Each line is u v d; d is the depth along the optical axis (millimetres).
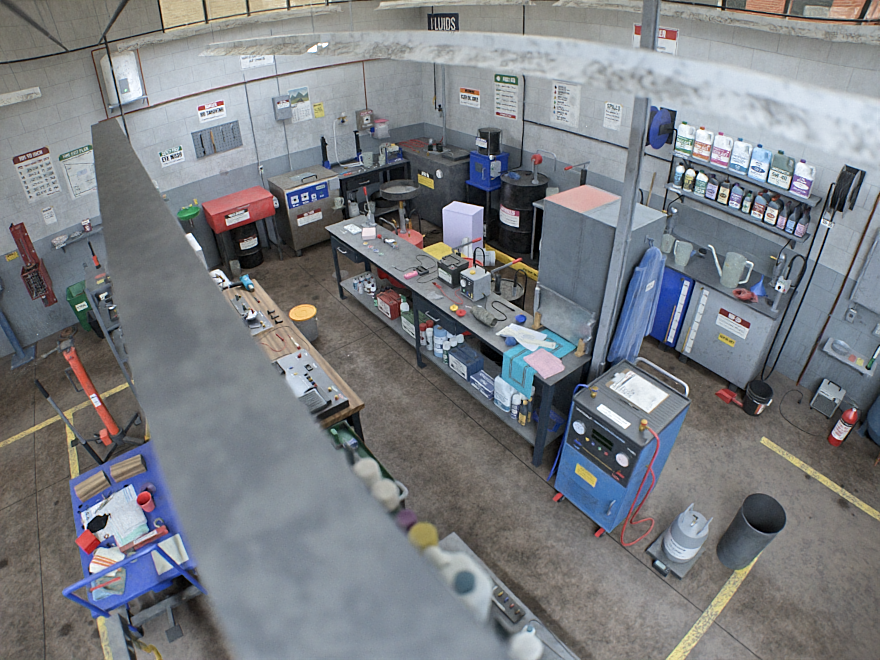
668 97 861
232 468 582
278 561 481
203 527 511
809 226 3502
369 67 6283
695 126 4014
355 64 6136
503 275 5792
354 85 6291
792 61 3039
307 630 420
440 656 401
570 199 3027
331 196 6195
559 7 4551
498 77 5703
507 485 3430
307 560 483
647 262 2772
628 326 3018
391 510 1175
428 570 474
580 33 4519
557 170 5616
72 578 2703
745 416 3817
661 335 4505
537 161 5282
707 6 3319
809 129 684
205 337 808
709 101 813
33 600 2545
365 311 5265
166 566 2363
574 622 2587
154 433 627
